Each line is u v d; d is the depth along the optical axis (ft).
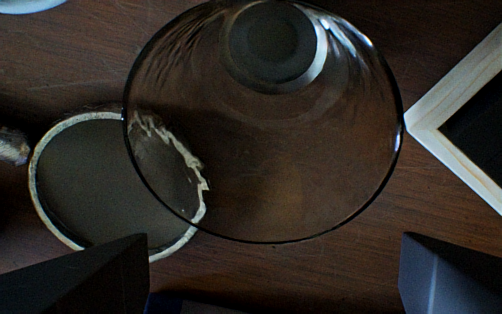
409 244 0.382
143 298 0.394
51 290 0.282
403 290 0.393
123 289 0.356
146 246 0.398
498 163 1.048
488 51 1.005
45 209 1.229
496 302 0.268
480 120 1.016
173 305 1.299
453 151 1.082
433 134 1.072
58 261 0.330
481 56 1.014
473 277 0.295
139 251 0.384
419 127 1.068
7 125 1.154
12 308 0.257
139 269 0.385
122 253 0.353
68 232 1.258
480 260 0.323
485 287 0.279
